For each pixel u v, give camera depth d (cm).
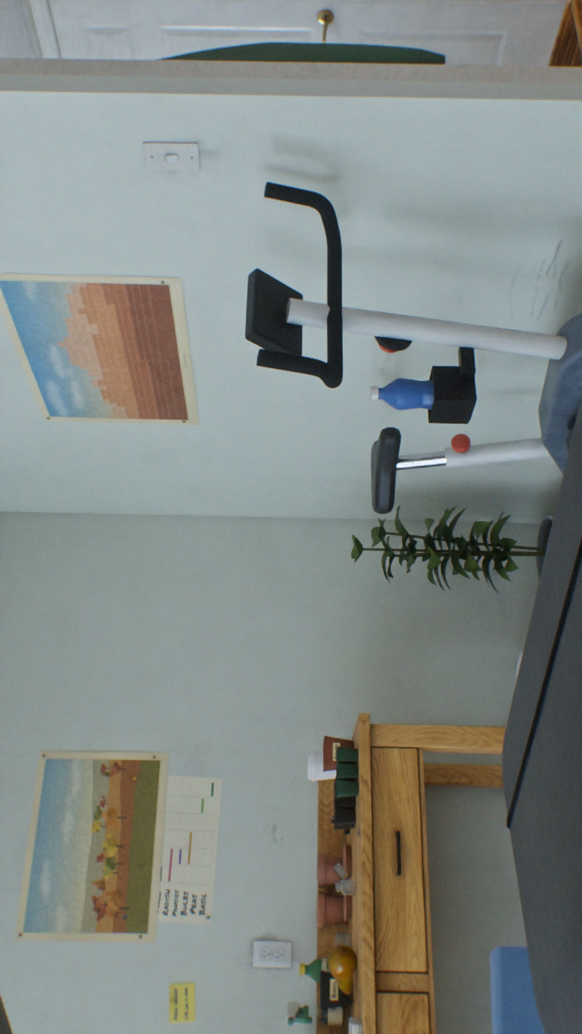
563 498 8.1
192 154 192.1
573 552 7.8
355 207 204.6
